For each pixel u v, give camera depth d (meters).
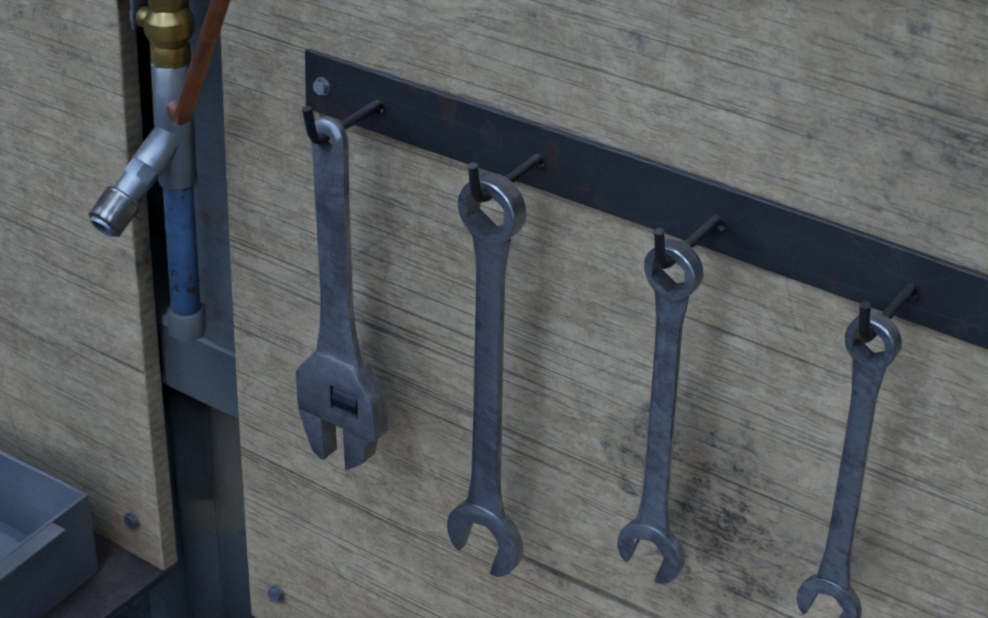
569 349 1.066
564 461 1.108
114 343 1.324
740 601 1.072
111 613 1.377
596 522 1.115
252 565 1.350
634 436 1.065
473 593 1.213
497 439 1.063
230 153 1.165
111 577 1.411
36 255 1.337
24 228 1.331
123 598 1.390
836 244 0.919
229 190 1.181
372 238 1.122
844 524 0.939
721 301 0.985
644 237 0.997
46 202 1.301
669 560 1.028
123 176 1.141
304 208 1.146
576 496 1.115
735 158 0.939
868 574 1.005
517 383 1.103
